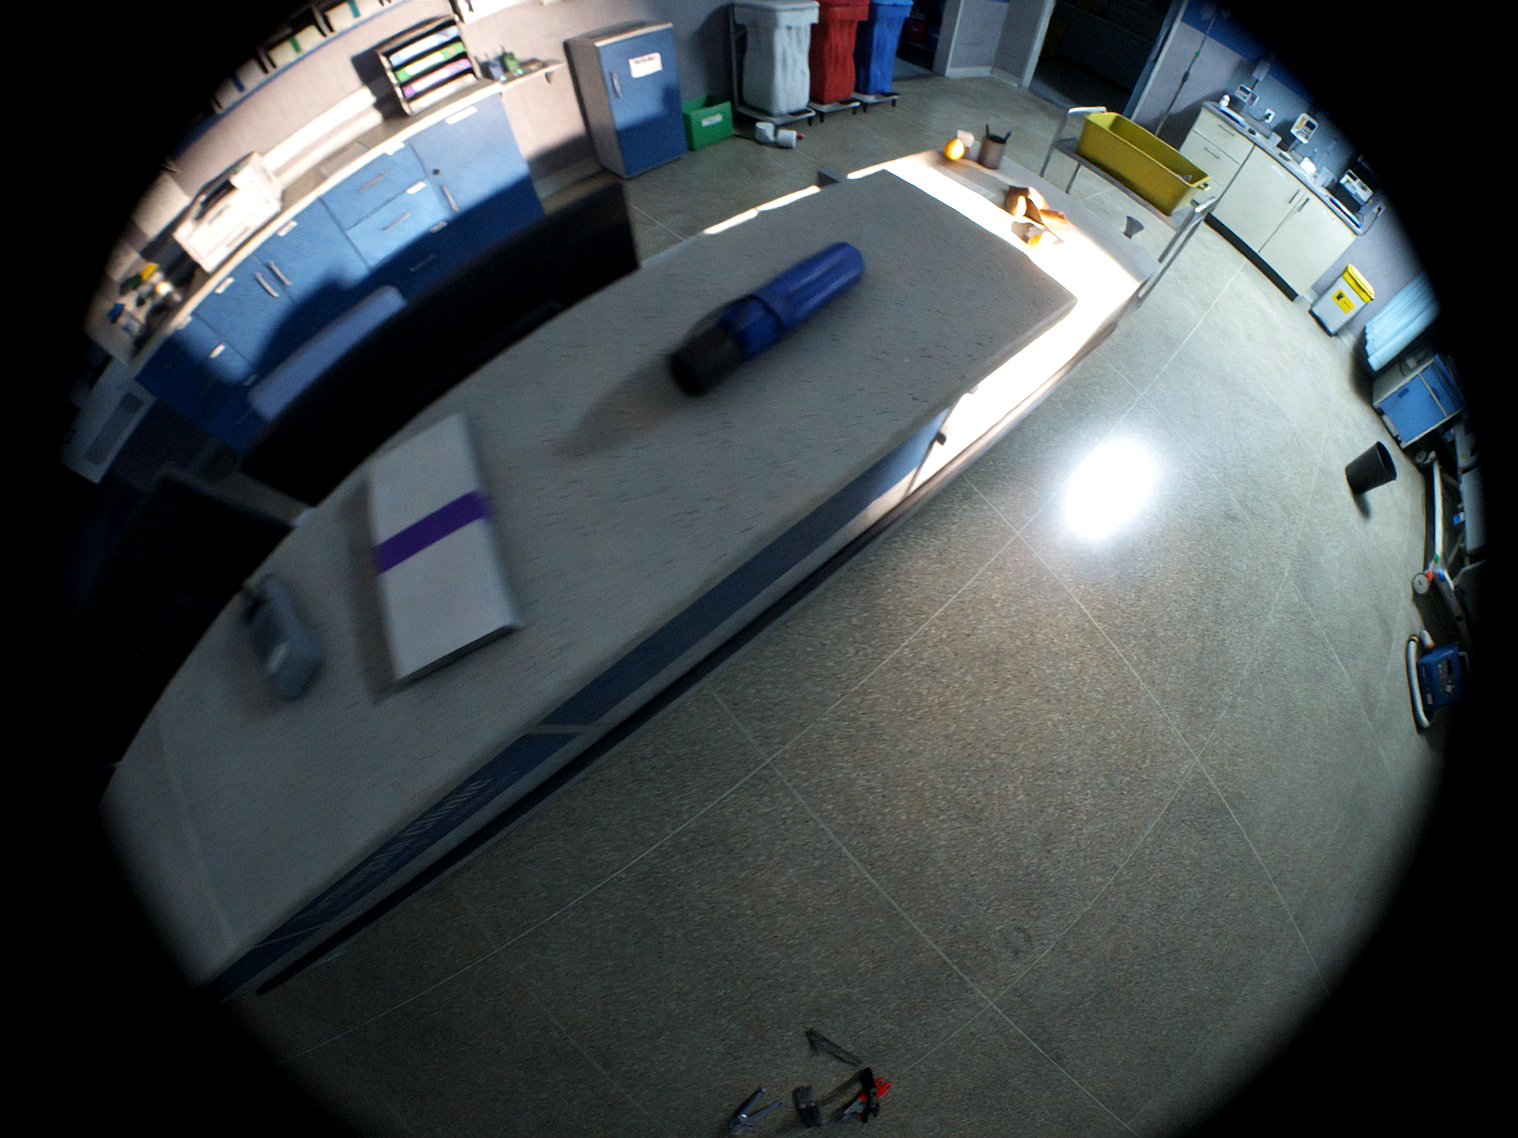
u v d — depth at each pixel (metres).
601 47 1.463
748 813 1.275
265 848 0.269
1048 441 1.657
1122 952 1.054
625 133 1.969
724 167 2.300
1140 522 1.547
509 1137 0.834
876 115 2.606
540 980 1.085
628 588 0.351
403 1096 0.842
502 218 1.866
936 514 1.561
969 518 1.555
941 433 0.809
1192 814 1.191
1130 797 1.235
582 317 0.443
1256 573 1.470
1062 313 0.451
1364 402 1.875
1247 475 1.625
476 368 0.461
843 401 0.401
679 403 0.403
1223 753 1.250
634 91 1.774
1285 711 1.274
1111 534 1.532
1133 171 1.112
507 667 0.332
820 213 0.497
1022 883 1.173
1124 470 1.620
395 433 0.441
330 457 0.414
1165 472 1.620
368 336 0.358
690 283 0.454
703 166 2.311
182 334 1.020
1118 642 1.405
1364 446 1.732
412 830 0.550
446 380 0.445
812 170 2.278
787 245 0.474
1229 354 1.885
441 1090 0.882
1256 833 1.130
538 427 0.399
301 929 0.524
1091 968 1.048
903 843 1.236
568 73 1.719
